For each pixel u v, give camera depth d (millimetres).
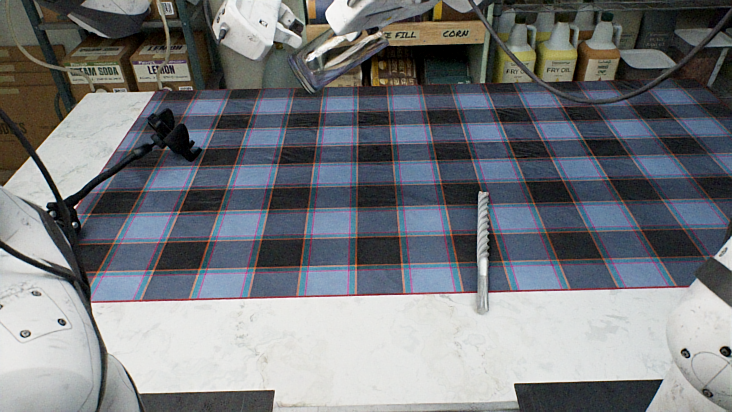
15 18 2462
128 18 626
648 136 1316
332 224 1069
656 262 969
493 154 1263
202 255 1003
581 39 2318
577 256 985
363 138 1330
